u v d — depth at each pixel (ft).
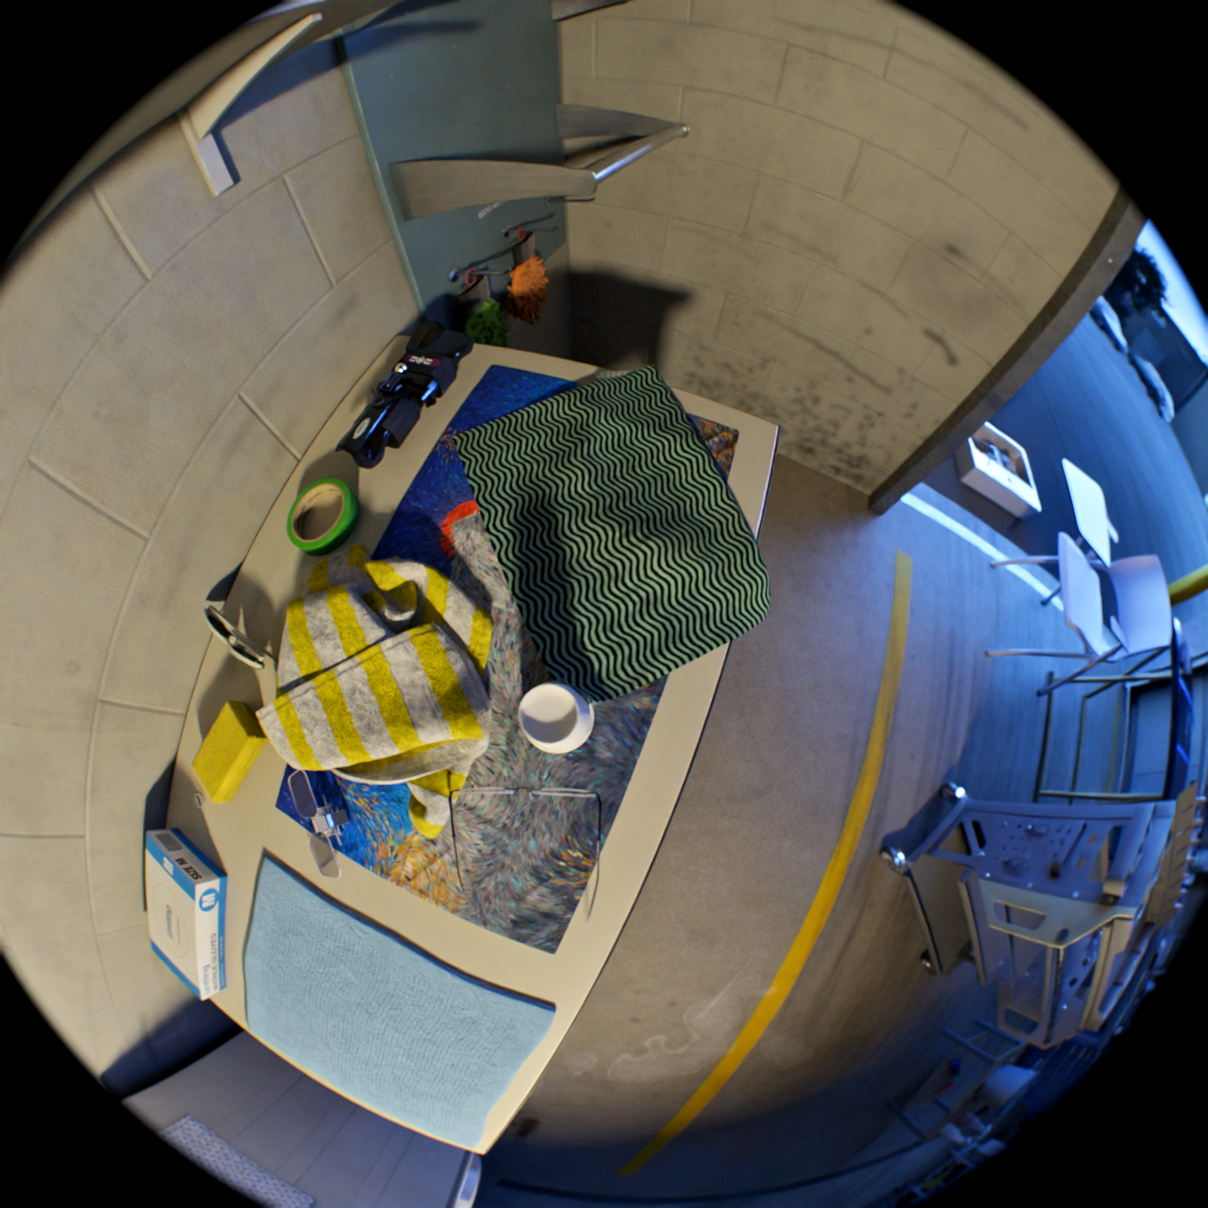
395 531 1.498
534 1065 0.933
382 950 1.058
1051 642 4.181
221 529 1.314
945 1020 2.519
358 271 1.358
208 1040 0.905
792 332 3.201
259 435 1.334
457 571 1.450
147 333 0.599
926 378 2.821
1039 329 1.444
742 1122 2.343
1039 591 4.422
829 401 3.766
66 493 0.527
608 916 1.138
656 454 1.568
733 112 1.350
